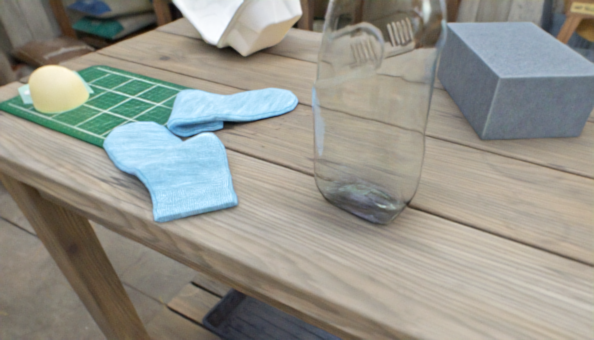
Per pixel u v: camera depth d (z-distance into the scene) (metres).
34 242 1.559
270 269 0.347
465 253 0.361
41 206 0.623
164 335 1.008
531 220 0.394
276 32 0.692
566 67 0.472
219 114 0.509
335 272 0.345
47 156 0.475
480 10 1.910
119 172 0.452
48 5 2.452
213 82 0.636
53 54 2.161
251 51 0.702
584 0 1.258
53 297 1.365
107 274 0.784
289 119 0.542
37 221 0.649
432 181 0.440
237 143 0.497
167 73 0.656
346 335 0.429
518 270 0.346
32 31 2.422
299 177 0.445
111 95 0.588
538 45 0.527
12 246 1.542
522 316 0.312
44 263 1.478
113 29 2.424
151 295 1.372
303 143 0.497
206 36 0.705
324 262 0.353
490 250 0.364
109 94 0.591
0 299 1.357
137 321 0.905
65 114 0.545
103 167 0.459
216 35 0.763
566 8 1.337
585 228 0.386
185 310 1.064
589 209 0.406
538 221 0.393
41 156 0.475
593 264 0.354
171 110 0.554
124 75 0.642
